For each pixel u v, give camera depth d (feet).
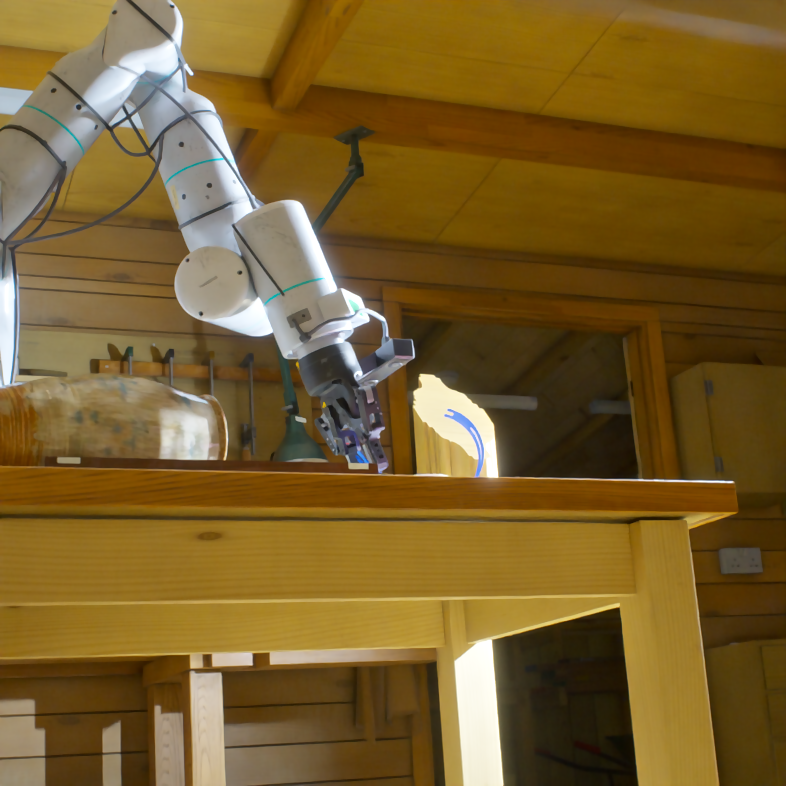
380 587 4.968
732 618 14.860
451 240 14.728
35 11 10.367
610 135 12.756
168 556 4.707
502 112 12.359
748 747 13.765
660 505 5.248
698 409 14.867
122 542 4.661
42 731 11.859
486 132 12.229
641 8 0.950
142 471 4.521
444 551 5.104
